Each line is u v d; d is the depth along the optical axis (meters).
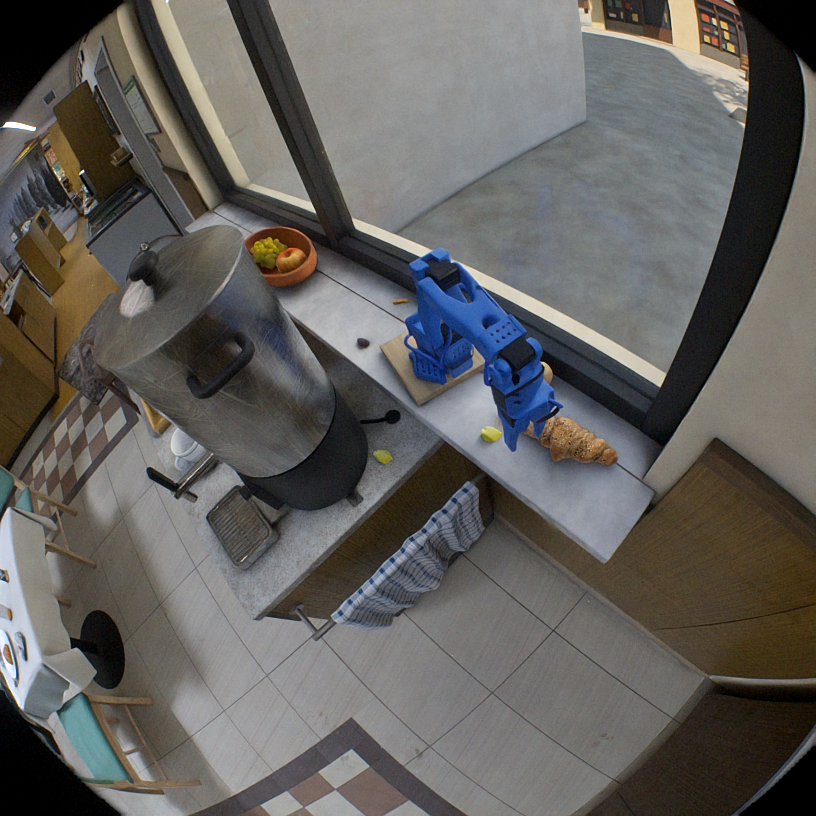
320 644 1.367
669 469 0.482
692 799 0.433
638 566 0.775
